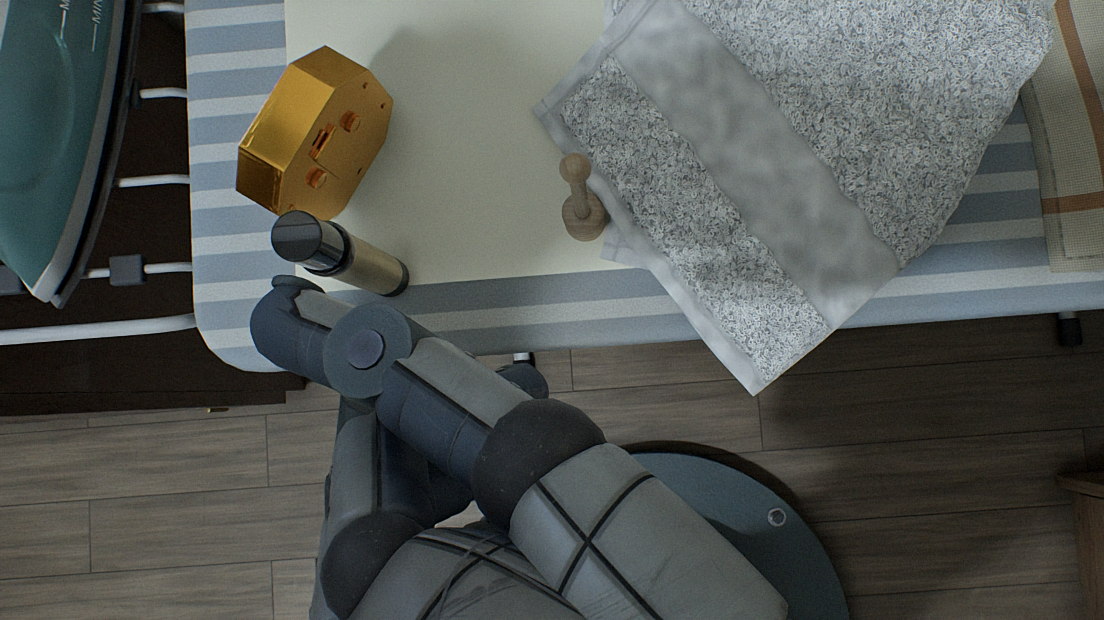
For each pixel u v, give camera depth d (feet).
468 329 1.404
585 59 1.378
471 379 0.449
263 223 1.432
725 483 3.986
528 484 0.410
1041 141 1.398
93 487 4.236
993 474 4.099
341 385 0.464
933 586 4.062
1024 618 4.035
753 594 0.371
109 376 2.637
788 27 1.239
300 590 4.158
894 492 4.107
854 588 4.073
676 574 0.364
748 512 3.971
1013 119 1.406
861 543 4.090
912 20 1.221
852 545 4.091
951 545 4.076
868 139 1.248
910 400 4.143
